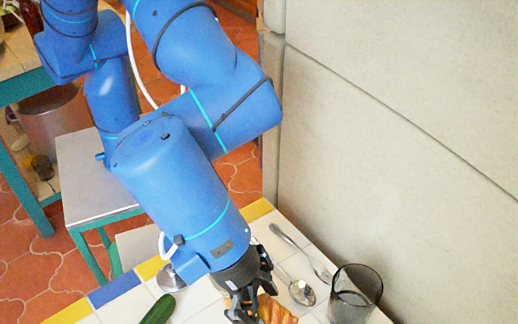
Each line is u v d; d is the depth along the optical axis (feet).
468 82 1.390
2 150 4.956
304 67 2.051
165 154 1.378
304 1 1.776
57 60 2.702
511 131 1.363
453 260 1.975
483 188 1.603
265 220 2.797
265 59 2.265
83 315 2.410
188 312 2.436
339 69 1.868
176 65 1.678
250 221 2.791
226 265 1.821
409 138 1.777
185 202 1.529
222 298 2.491
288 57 2.101
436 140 1.684
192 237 1.664
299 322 2.418
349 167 2.236
